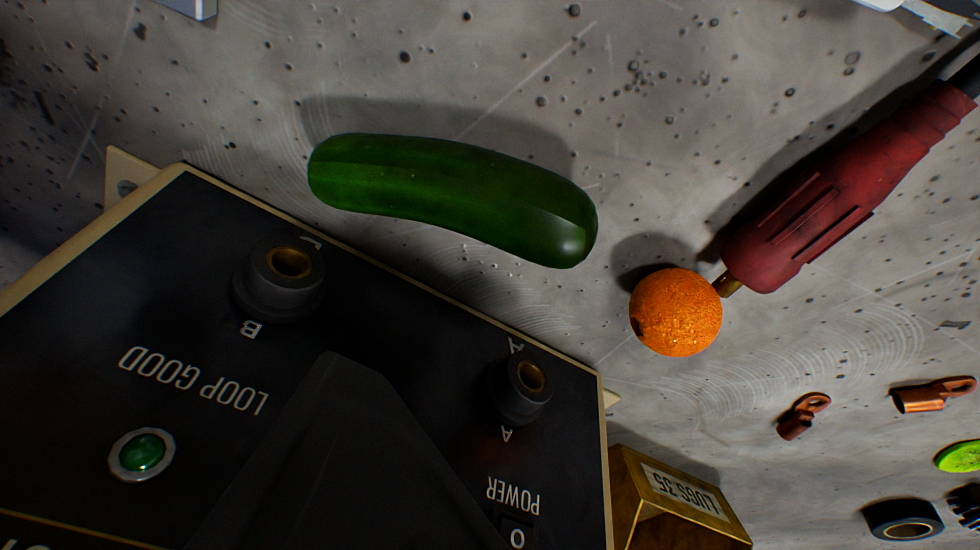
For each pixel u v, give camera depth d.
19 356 0.167
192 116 0.244
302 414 0.063
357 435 0.067
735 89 0.212
